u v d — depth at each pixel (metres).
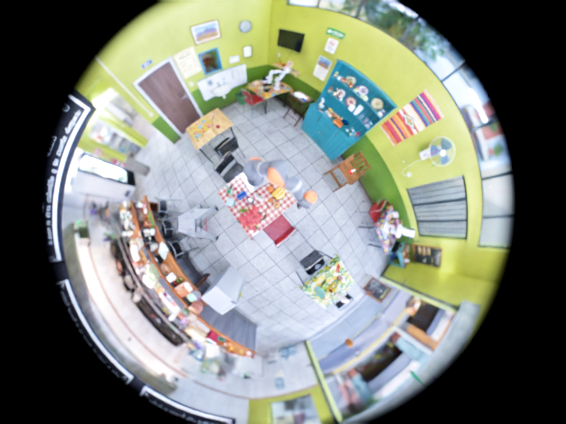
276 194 1.495
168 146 2.150
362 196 2.577
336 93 1.333
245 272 2.116
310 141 2.558
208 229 2.123
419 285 1.039
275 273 2.179
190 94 1.392
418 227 1.373
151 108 0.881
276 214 1.552
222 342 0.992
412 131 0.731
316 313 2.144
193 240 2.053
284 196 1.586
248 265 2.141
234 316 1.720
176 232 2.009
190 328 0.819
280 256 2.228
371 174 2.080
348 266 2.358
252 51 1.074
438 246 0.825
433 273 0.856
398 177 1.447
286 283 2.176
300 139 2.533
